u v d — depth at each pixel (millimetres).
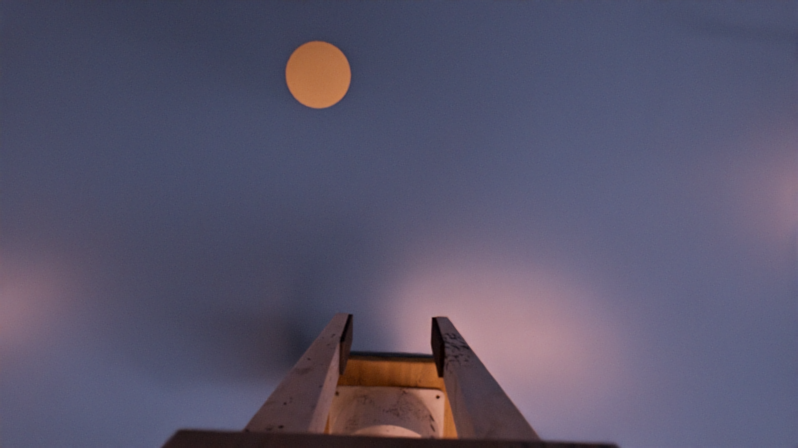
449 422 472
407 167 458
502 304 474
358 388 463
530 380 483
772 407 485
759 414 486
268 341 479
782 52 445
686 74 447
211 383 484
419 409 443
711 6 440
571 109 451
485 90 449
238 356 481
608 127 453
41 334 479
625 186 460
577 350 479
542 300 473
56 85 450
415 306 474
